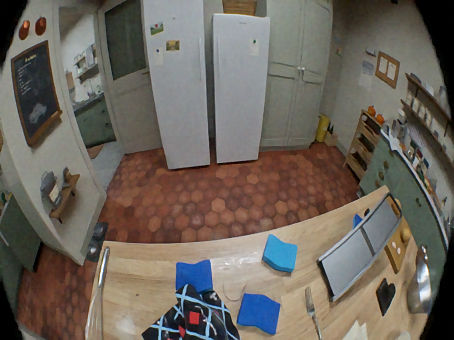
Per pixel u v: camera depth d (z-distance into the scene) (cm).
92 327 18.1
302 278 32.2
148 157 209.4
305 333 22.4
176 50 110.5
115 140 258.7
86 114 206.8
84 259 94.6
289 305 28.2
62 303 52.4
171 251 39.2
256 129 168.0
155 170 188.5
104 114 220.0
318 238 39.4
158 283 32.6
